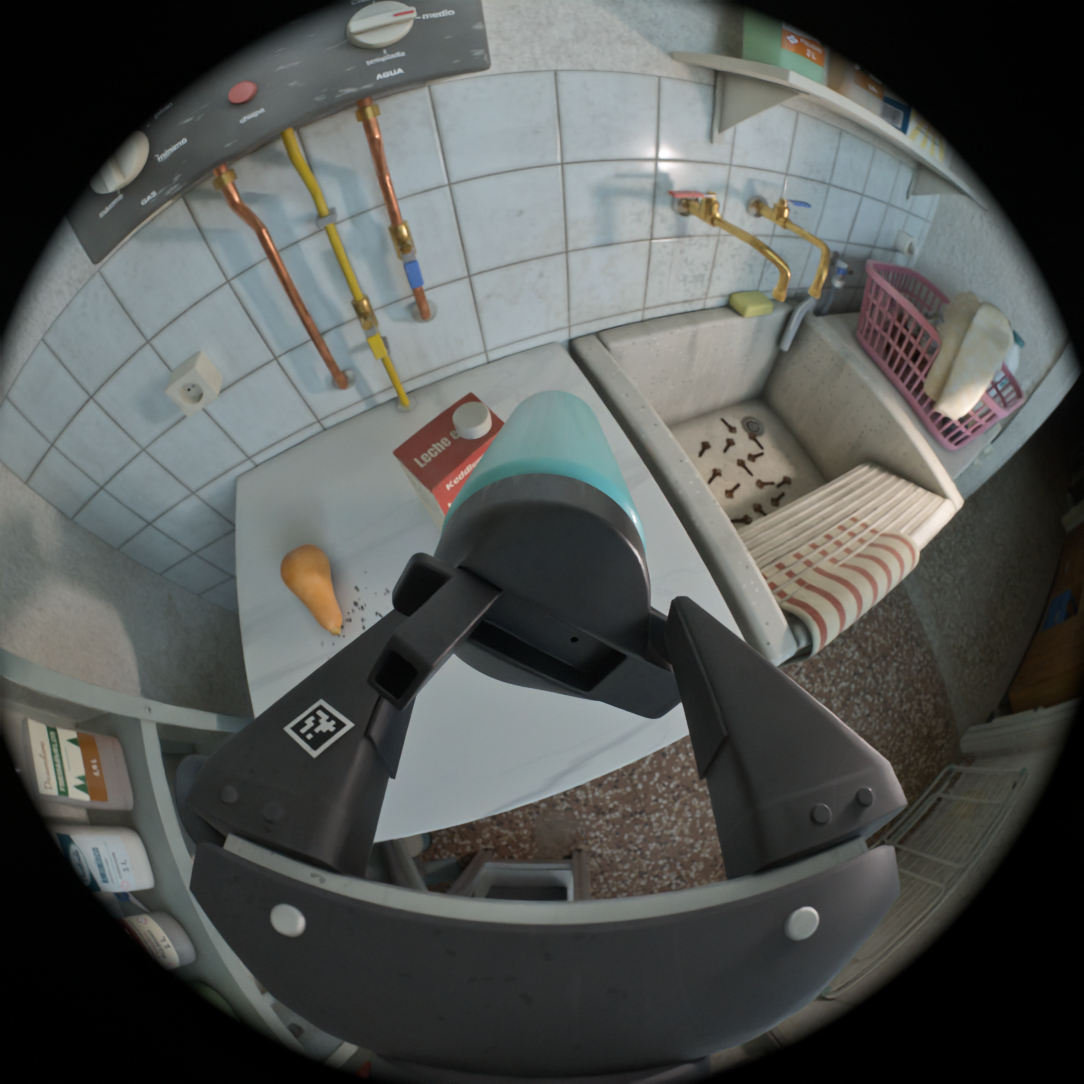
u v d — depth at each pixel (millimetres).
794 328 703
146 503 526
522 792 385
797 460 874
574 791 1109
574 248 512
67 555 391
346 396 594
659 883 936
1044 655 688
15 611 221
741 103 264
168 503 560
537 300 580
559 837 1044
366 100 187
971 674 1011
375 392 614
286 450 616
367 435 606
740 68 172
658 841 1007
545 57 223
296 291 382
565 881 861
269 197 275
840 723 67
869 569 443
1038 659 724
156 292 279
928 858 552
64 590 365
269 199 278
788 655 422
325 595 461
